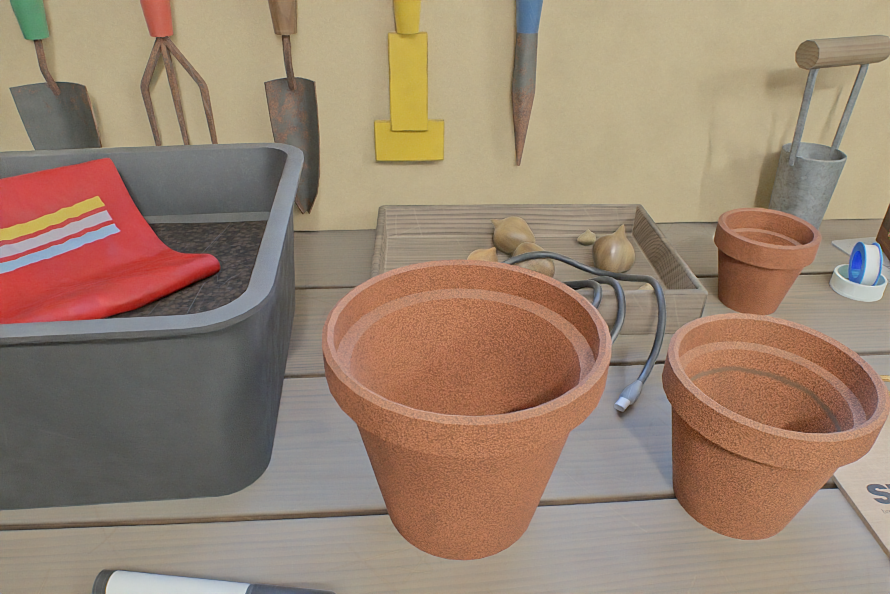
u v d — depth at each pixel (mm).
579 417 310
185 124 671
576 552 385
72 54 638
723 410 336
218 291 472
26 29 595
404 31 622
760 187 770
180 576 369
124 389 353
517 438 293
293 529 398
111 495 404
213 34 639
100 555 380
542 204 724
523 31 630
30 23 592
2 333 316
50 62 641
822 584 366
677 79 695
